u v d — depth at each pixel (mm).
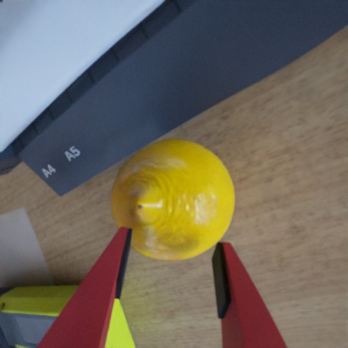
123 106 177
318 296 162
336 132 134
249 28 127
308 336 173
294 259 164
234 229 180
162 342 246
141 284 239
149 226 132
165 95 164
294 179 152
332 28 123
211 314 210
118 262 110
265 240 171
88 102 183
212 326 212
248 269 183
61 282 300
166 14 136
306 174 147
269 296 180
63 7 124
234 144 164
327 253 153
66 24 130
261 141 155
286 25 124
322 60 130
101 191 231
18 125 187
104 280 101
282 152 151
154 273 227
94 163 216
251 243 177
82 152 212
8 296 312
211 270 198
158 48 147
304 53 128
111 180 222
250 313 91
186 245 135
